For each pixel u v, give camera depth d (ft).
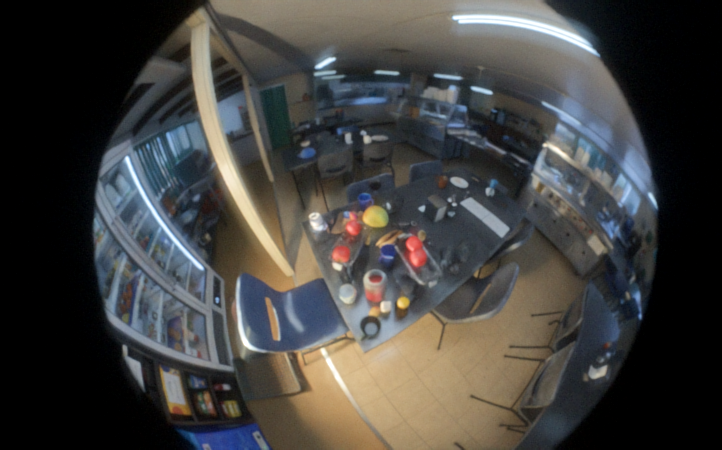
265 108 11.595
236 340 3.470
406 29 3.155
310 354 3.622
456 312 3.058
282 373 3.101
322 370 3.339
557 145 4.106
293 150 7.110
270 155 13.708
